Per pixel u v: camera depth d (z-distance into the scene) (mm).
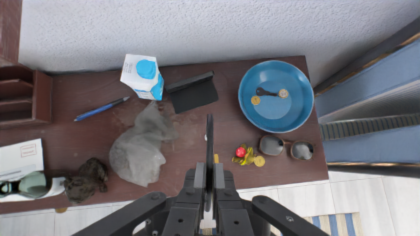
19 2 184
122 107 581
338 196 1316
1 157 536
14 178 527
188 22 456
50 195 483
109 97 585
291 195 1311
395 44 480
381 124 1020
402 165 512
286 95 590
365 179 1339
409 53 471
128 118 575
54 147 556
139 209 117
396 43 476
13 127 557
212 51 588
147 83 454
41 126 566
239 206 122
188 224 100
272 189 1315
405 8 482
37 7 374
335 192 1320
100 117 574
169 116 579
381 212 1303
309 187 1322
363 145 629
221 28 488
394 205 1313
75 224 1252
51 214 1260
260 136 551
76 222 1255
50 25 421
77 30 444
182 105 584
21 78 558
